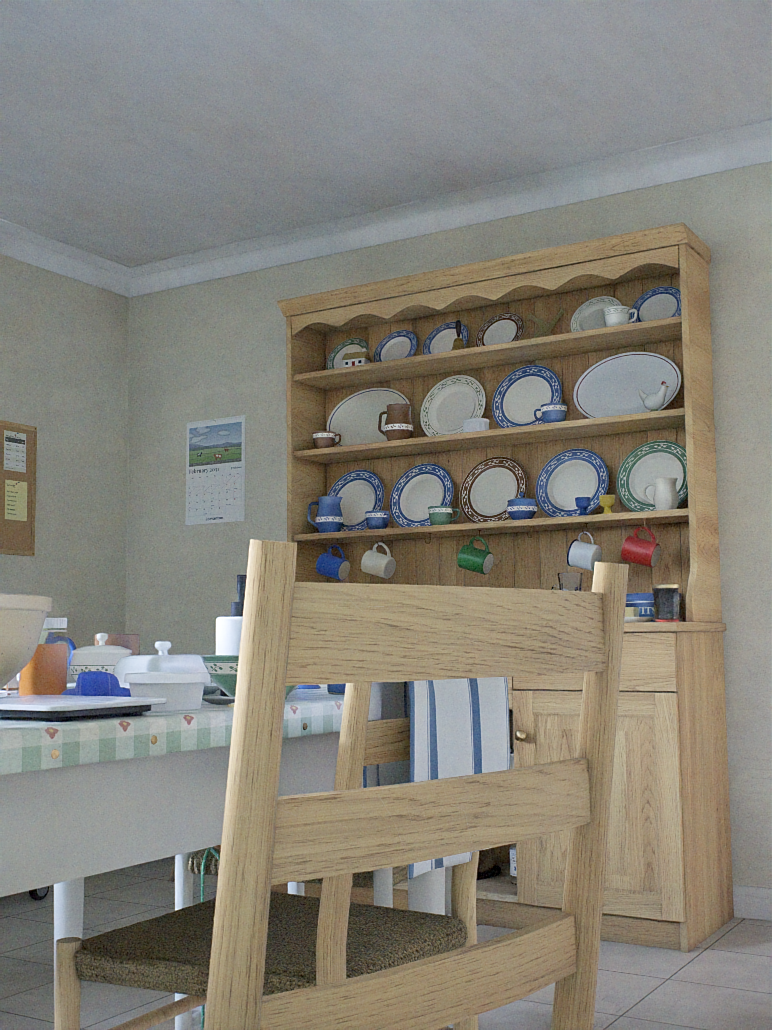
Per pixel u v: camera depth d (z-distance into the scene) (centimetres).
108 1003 277.2
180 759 137.3
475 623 81.0
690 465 348.1
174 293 493.8
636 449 378.8
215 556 471.3
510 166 393.9
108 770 127.4
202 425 479.6
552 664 86.9
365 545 430.9
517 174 400.7
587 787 93.7
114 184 405.7
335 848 73.9
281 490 456.9
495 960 84.9
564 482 390.2
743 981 289.4
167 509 486.4
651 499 371.9
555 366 397.3
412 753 136.4
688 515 349.8
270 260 467.5
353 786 135.0
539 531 395.7
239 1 290.4
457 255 424.3
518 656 84.0
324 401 444.6
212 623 469.4
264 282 469.3
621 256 364.5
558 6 294.3
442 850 79.5
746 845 356.0
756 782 355.9
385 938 153.5
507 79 332.5
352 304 415.5
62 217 436.7
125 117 354.0
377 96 342.0
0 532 438.9
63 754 115.5
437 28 304.3
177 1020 213.4
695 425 351.3
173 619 480.1
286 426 458.1
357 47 313.6
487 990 84.0
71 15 296.1
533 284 379.4
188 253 478.5
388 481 428.0
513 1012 267.4
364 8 294.3
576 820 91.9
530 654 84.9
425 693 141.0
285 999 72.8
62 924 222.1
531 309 403.6
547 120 359.1
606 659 94.0
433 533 400.6
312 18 298.7
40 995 284.1
